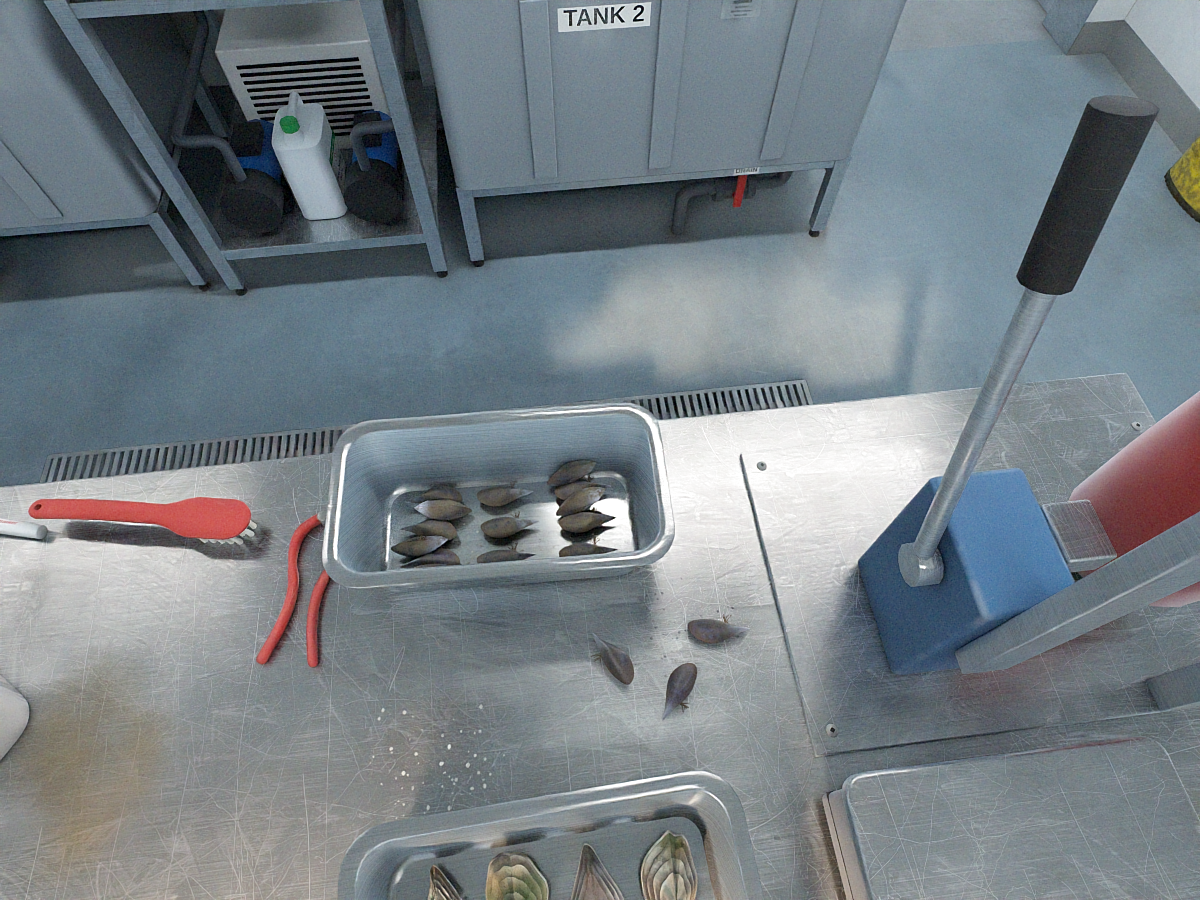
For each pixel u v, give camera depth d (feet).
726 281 7.018
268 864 2.038
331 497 2.241
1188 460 1.815
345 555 2.200
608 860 2.038
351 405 6.318
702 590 2.431
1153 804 1.785
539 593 2.427
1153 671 2.271
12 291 6.974
